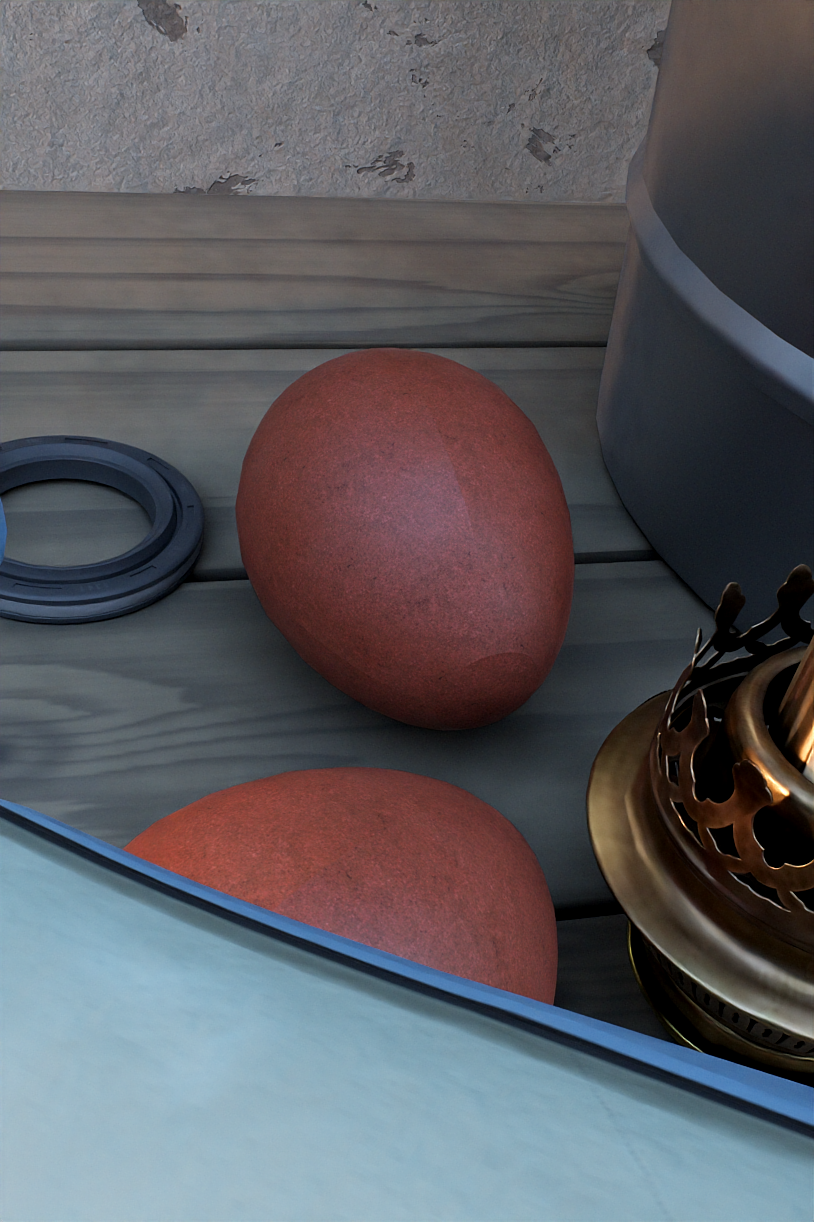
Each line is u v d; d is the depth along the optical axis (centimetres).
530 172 52.2
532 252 43.2
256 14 46.5
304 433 24.6
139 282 38.7
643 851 19.9
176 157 48.9
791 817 18.3
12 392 33.8
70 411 33.5
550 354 38.5
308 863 16.3
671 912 19.2
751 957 18.7
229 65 47.3
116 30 45.8
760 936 18.5
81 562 29.3
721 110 26.7
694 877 19.1
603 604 30.4
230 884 16.0
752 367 26.9
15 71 45.9
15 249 39.3
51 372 34.7
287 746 26.0
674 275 28.7
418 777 19.2
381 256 41.7
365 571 23.4
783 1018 18.1
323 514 23.8
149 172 49.0
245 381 35.5
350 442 24.0
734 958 18.7
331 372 25.5
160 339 36.6
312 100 48.7
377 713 26.9
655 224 29.9
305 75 48.1
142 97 47.3
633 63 50.5
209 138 48.7
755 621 29.3
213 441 33.2
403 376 24.9
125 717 26.0
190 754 25.5
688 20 28.0
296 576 24.2
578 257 43.3
